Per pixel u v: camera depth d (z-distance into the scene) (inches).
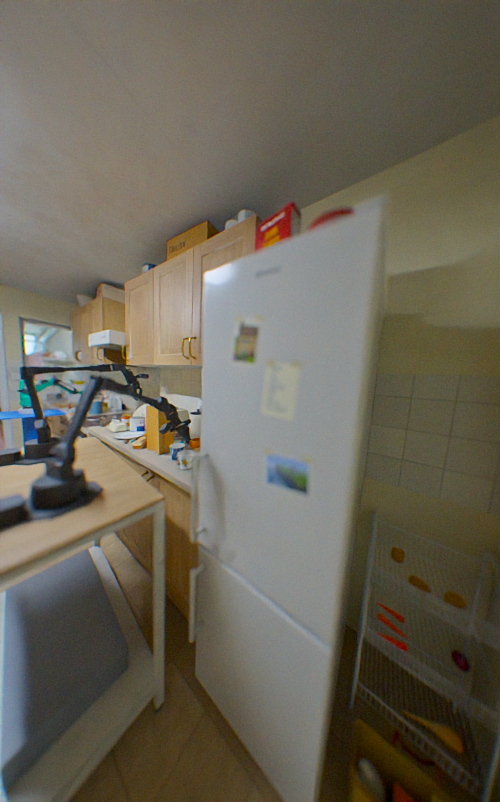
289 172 35.43
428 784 22.23
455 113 26.65
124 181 39.00
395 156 31.99
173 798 24.02
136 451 44.60
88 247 60.59
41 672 27.27
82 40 22.65
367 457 38.37
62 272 77.28
